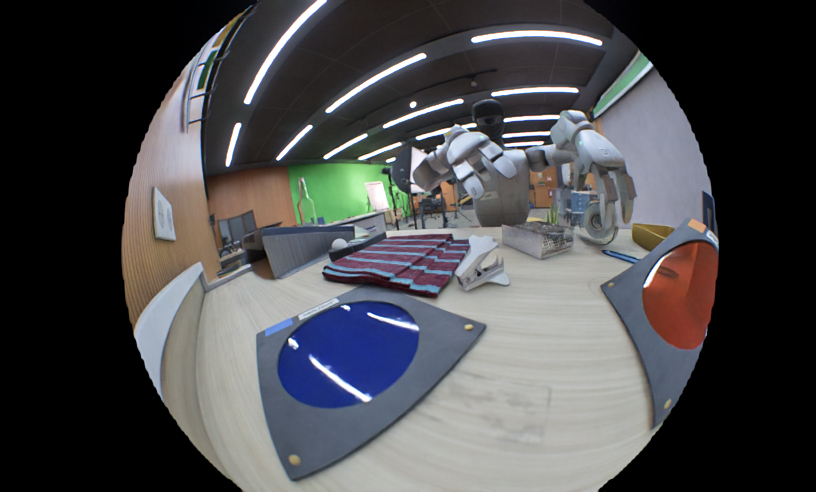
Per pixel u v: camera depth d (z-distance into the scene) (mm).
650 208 904
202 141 717
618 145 1283
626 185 150
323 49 906
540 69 1352
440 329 129
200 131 578
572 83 1408
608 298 106
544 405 57
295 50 748
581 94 1586
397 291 197
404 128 3874
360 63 1326
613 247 199
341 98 1969
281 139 2567
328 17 497
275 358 102
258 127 1780
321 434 52
